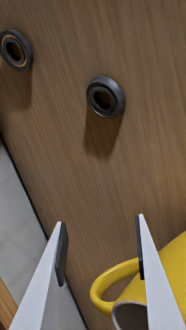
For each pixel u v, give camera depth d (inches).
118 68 12.78
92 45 12.78
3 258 20.44
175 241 14.12
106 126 14.60
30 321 6.08
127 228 17.66
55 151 17.10
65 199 18.90
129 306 14.32
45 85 15.02
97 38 12.52
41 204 20.34
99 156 15.79
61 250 7.56
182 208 15.06
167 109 12.72
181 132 12.97
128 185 15.91
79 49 13.16
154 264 6.76
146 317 14.89
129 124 13.95
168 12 10.81
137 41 11.84
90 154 16.01
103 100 13.93
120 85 13.15
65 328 25.38
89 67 13.38
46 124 16.35
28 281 22.10
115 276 15.69
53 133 16.45
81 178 17.26
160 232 16.60
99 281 15.37
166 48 11.48
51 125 16.22
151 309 5.96
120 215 17.36
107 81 13.12
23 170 19.33
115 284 21.21
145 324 14.80
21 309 6.31
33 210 21.32
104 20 12.01
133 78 12.71
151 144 13.97
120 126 14.24
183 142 13.17
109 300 22.67
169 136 13.33
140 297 12.29
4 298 12.70
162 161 14.17
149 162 14.54
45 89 15.15
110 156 15.45
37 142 17.40
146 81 12.51
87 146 15.82
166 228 16.25
